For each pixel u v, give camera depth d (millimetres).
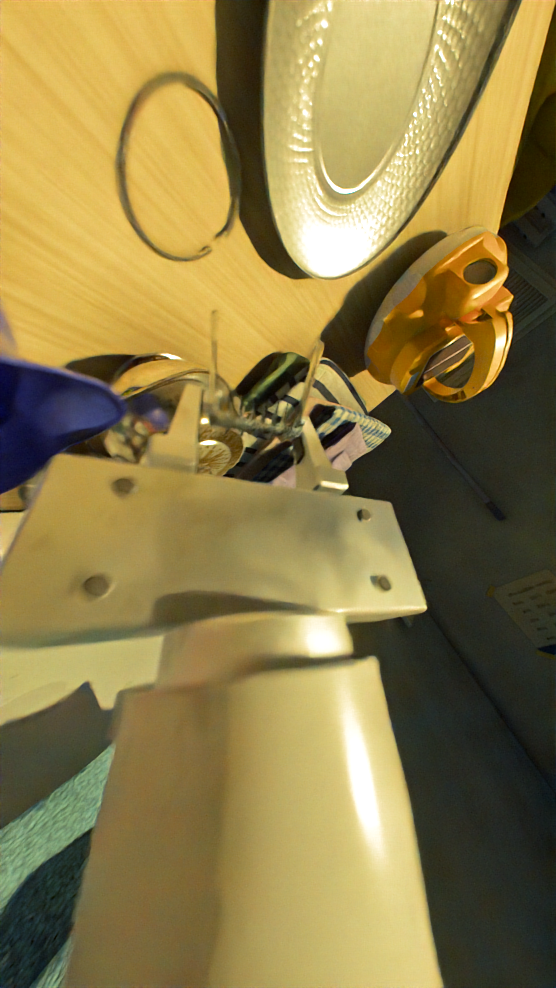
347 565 101
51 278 158
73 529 73
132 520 80
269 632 66
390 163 193
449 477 1219
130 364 214
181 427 112
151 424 186
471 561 1189
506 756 961
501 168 246
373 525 118
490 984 451
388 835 53
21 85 117
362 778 54
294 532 100
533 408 1073
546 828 870
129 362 213
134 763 55
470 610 1199
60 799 188
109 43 118
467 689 1058
